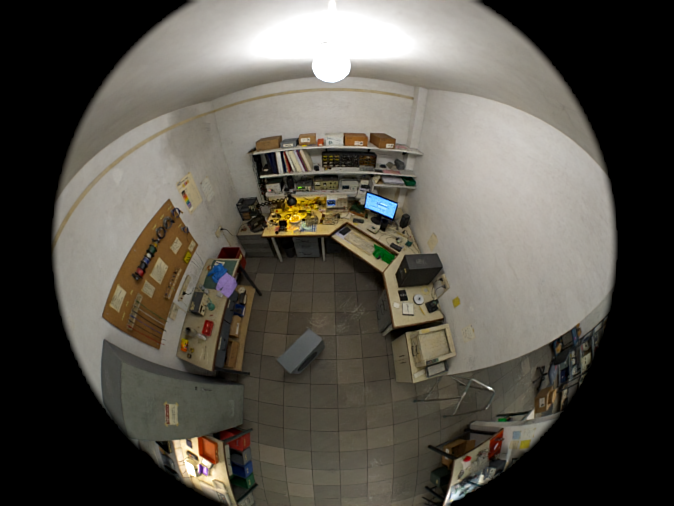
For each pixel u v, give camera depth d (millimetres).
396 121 1851
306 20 185
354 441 1114
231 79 731
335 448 1044
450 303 1466
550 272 408
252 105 1606
